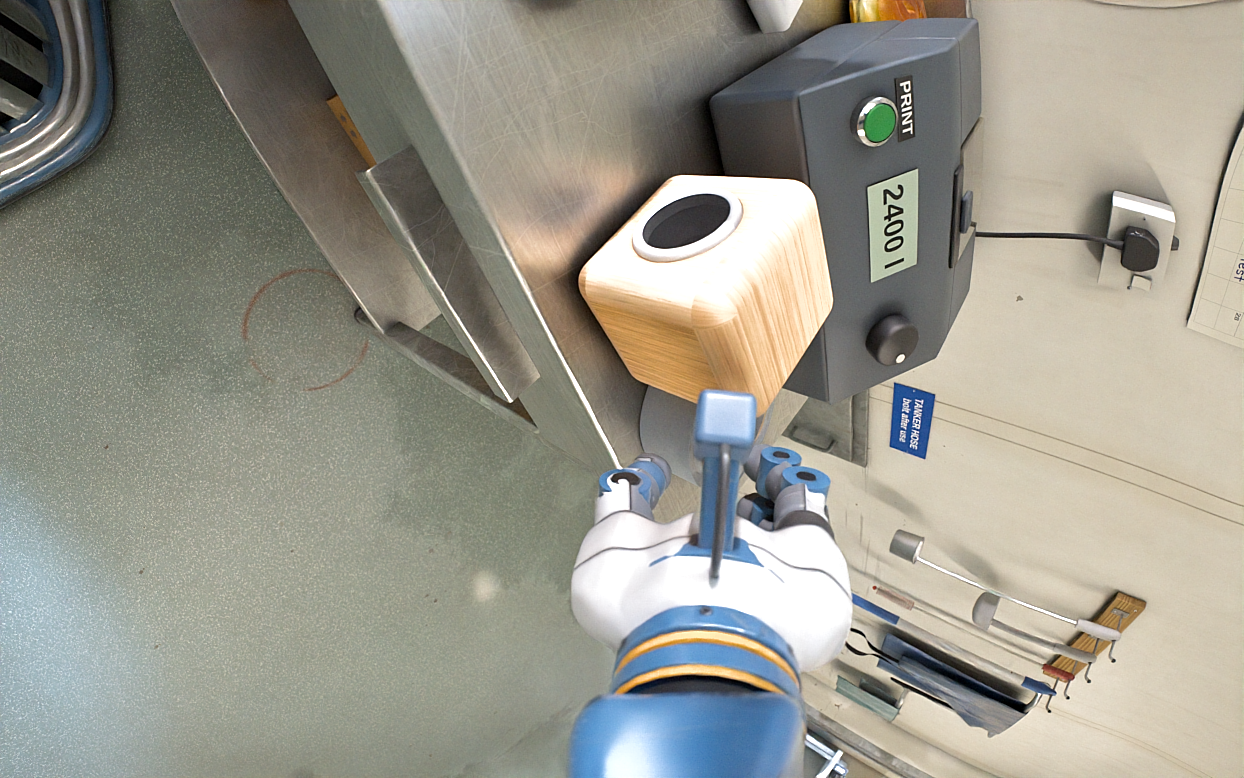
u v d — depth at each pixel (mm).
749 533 182
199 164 763
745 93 290
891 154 296
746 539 178
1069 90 438
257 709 1080
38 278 600
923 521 1137
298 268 942
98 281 689
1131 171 434
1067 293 593
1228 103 293
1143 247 426
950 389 847
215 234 818
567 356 295
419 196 307
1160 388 544
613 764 100
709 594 156
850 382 411
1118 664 878
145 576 843
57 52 394
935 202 323
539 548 1658
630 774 97
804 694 2668
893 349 372
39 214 573
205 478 907
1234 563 516
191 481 888
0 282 539
